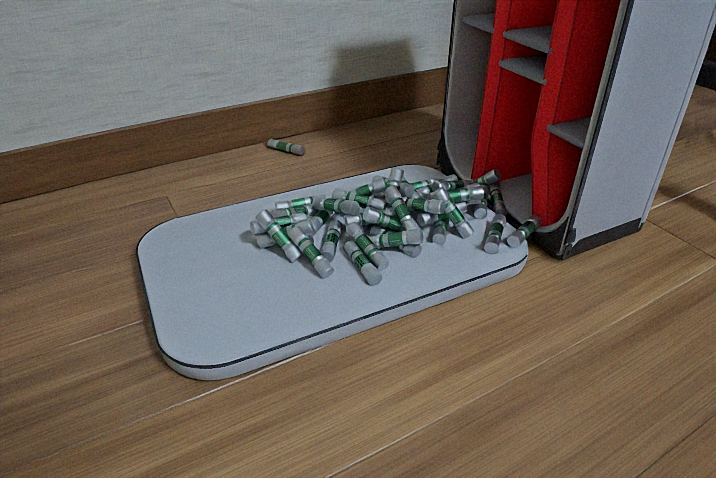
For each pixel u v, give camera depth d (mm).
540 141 490
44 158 586
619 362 396
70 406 359
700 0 395
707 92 930
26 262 496
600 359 399
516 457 331
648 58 402
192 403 364
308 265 461
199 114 656
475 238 496
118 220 559
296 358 400
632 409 360
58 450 330
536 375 387
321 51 705
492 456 331
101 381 378
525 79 529
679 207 589
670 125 467
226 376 378
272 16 646
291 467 325
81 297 455
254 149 705
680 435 342
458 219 488
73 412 355
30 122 567
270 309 414
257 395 371
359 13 704
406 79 791
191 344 383
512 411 360
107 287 467
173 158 668
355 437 343
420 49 785
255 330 396
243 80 670
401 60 778
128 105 613
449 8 773
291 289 434
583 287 471
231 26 627
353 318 408
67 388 372
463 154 629
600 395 371
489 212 537
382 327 428
